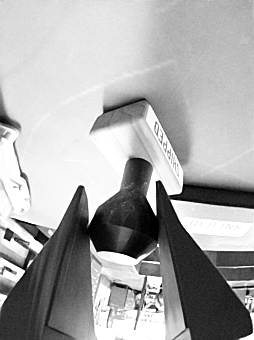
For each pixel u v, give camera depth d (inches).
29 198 10.60
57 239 2.99
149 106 4.42
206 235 7.90
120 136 4.45
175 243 2.79
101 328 224.49
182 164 6.08
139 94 4.61
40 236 107.20
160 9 2.97
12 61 4.34
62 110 5.43
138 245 3.45
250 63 3.29
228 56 3.35
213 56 3.46
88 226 4.12
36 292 2.25
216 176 6.14
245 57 3.24
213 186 6.54
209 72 3.76
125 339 294.30
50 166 7.67
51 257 2.72
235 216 6.39
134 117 4.09
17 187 8.96
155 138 4.43
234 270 64.58
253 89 3.72
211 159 5.65
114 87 4.60
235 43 3.09
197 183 6.60
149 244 3.57
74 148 6.57
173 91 4.35
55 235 3.05
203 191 6.53
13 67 4.49
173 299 2.56
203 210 6.48
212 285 2.18
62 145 6.58
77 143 6.36
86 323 3.25
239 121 4.46
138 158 4.84
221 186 6.45
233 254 50.09
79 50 3.97
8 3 3.00
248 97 3.91
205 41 3.26
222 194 6.39
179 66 3.85
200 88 4.12
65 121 5.74
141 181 4.50
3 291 77.62
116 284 280.00
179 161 6.02
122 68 4.17
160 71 4.04
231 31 2.92
